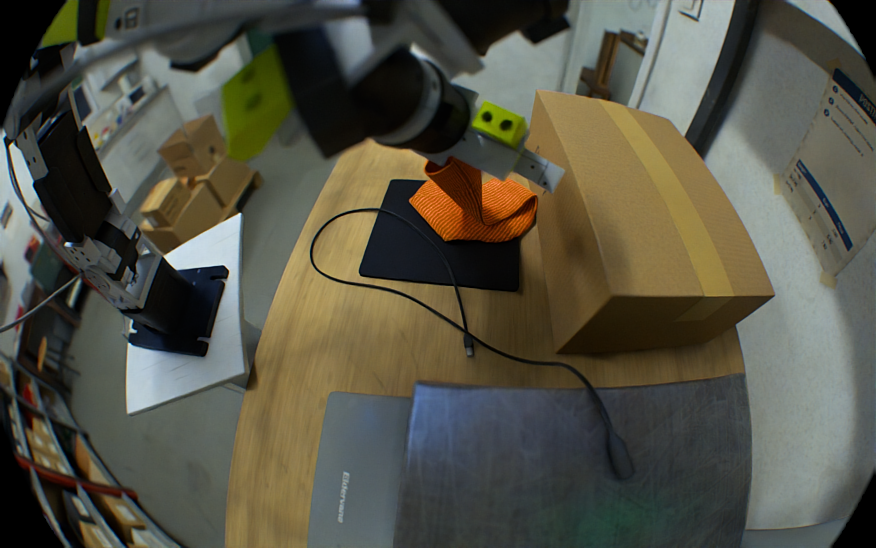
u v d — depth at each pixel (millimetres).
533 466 152
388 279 348
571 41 1131
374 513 154
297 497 212
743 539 79
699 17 260
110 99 1215
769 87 172
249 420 252
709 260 196
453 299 333
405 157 476
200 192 1265
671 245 205
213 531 660
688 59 351
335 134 101
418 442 162
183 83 1843
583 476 145
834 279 113
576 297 246
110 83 1100
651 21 1285
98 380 924
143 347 261
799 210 174
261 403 264
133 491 605
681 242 207
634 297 183
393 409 194
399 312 325
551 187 199
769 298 179
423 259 357
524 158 202
